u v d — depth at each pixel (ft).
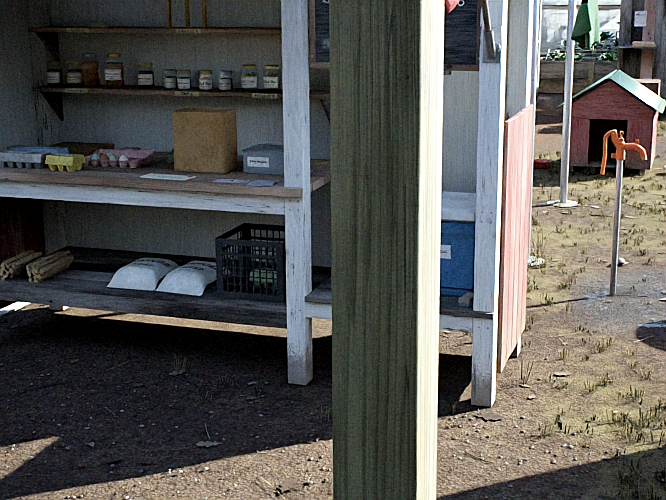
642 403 15.107
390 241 3.342
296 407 15.064
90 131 18.877
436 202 3.494
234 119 16.466
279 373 16.377
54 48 18.564
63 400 15.381
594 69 55.714
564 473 12.977
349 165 3.329
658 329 18.320
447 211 15.105
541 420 14.548
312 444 13.850
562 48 76.698
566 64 27.761
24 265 17.500
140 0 17.990
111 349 17.516
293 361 15.833
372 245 3.365
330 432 14.212
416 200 3.284
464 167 16.847
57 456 13.613
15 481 12.899
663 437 13.977
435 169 3.448
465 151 16.784
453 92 16.632
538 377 16.131
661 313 19.224
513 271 15.578
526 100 16.020
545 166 33.947
